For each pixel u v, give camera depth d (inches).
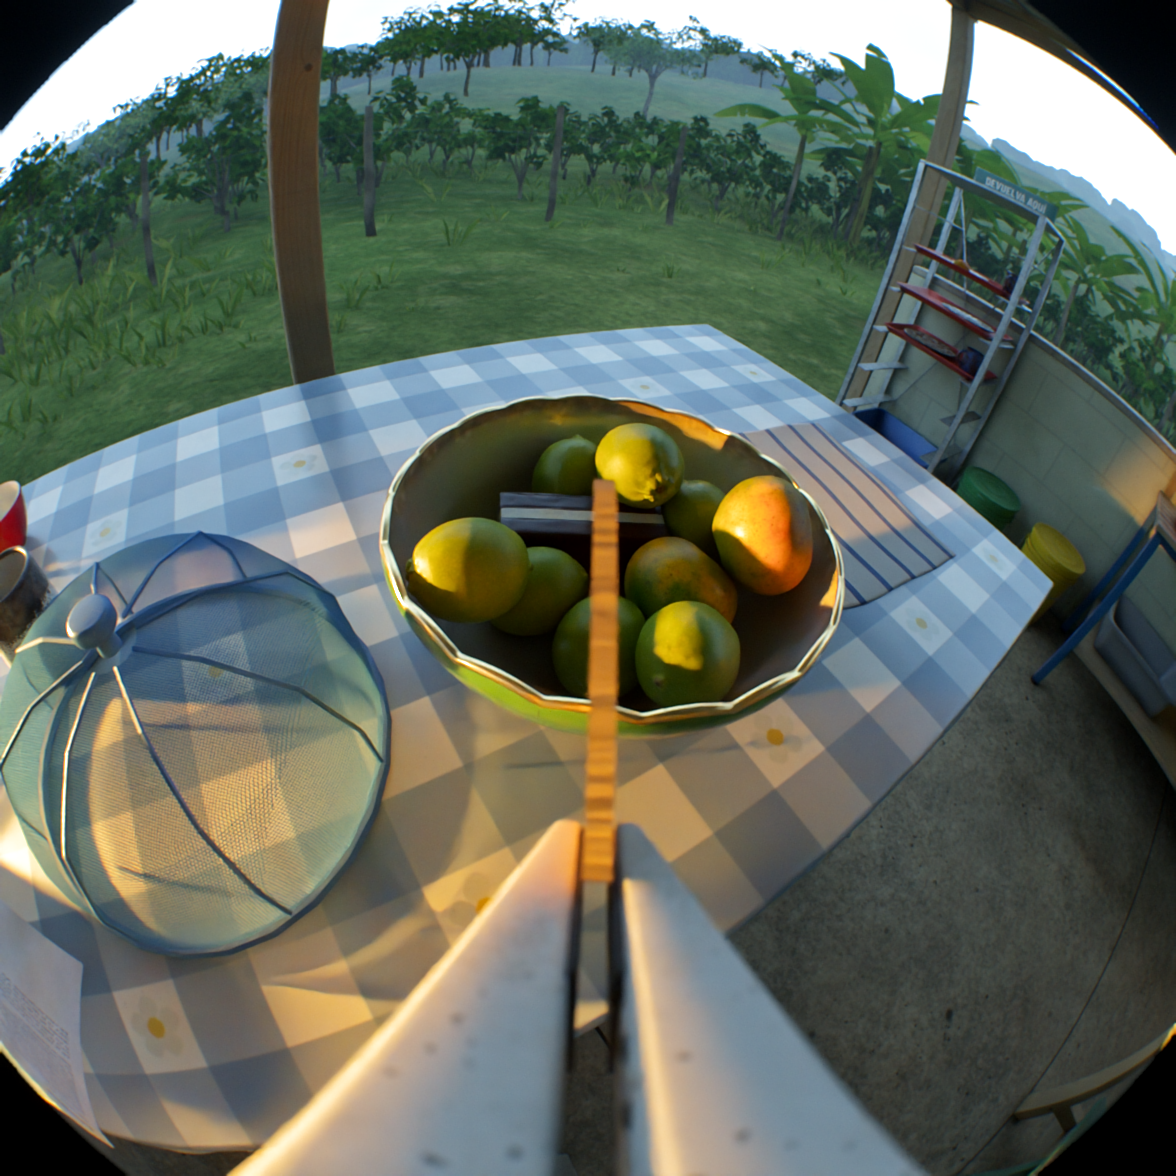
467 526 11.28
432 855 11.85
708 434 17.04
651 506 14.79
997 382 64.21
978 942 34.55
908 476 27.36
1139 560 39.96
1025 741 50.53
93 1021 6.25
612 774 2.91
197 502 19.07
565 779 13.68
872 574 20.81
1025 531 69.17
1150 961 26.30
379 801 12.34
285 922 9.77
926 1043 28.42
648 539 14.93
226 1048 7.45
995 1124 19.36
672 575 12.90
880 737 15.50
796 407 30.83
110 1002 6.96
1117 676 47.91
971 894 38.01
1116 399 48.05
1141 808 43.27
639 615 12.93
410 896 11.08
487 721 14.56
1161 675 46.95
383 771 12.78
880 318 78.79
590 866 2.68
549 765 13.90
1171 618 47.50
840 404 77.65
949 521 24.90
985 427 69.96
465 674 9.90
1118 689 46.36
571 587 13.49
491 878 11.68
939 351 65.16
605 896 11.69
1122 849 39.46
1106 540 56.37
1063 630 64.81
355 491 20.47
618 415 17.59
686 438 17.46
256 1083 7.07
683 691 10.68
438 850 11.95
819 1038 29.93
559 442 16.00
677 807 13.46
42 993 5.80
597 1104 26.38
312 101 23.34
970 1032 28.31
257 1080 7.13
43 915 7.63
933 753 48.80
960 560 22.67
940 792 45.64
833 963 34.32
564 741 14.44
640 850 3.17
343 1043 8.39
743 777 14.22
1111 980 27.26
